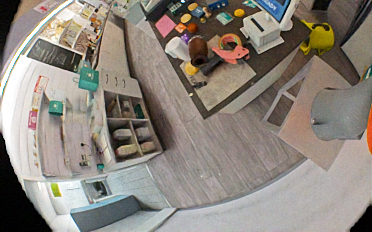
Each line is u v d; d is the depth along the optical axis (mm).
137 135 1440
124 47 2777
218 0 529
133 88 1788
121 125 1346
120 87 1518
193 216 956
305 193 412
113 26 2652
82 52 1684
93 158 911
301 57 1066
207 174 1293
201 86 517
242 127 1254
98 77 1267
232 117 1324
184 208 1278
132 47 2619
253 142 1166
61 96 843
